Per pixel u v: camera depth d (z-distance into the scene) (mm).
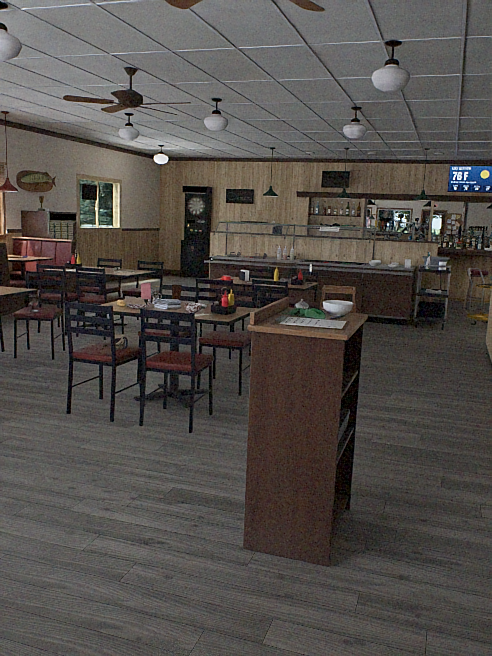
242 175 14725
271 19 4421
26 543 2787
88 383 5422
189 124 9671
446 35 4629
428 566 2732
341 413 3141
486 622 2360
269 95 7146
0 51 4268
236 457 3885
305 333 2536
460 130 9176
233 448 4034
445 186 13364
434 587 2575
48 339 7198
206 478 3555
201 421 4539
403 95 6847
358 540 2931
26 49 5526
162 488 3403
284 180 14431
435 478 3685
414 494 3455
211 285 9995
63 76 6576
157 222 15494
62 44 5311
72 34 4998
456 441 4334
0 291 5560
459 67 5545
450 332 8769
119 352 4573
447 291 8768
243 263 9505
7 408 4657
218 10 4274
